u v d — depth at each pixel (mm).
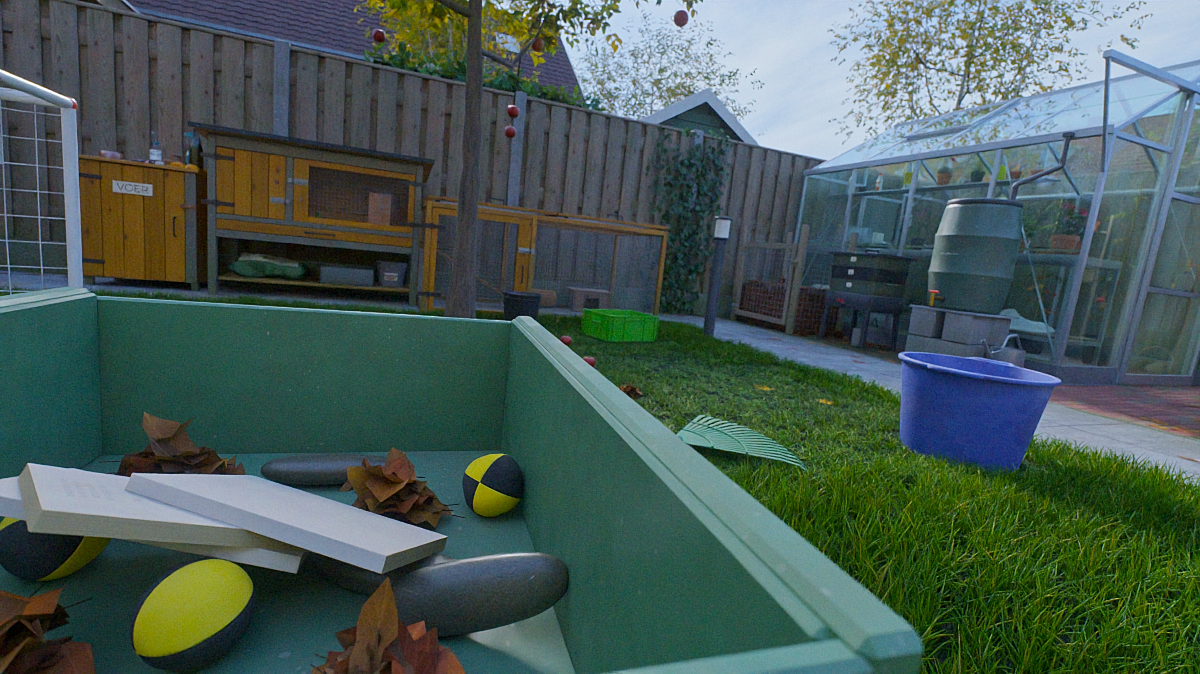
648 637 259
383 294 4524
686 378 2426
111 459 604
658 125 5133
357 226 3740
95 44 3593
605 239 5149
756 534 196
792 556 183
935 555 933
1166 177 3519
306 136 4120
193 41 3775
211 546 358
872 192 4887
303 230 3622
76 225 1612
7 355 462
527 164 4759
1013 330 3766
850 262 4329
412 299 3957
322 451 684
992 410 1524
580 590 366
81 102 3643
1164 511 1309
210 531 346
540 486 500
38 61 3508
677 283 5489
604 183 5047
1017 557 982
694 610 219
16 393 475
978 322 3478
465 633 382
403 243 3863
